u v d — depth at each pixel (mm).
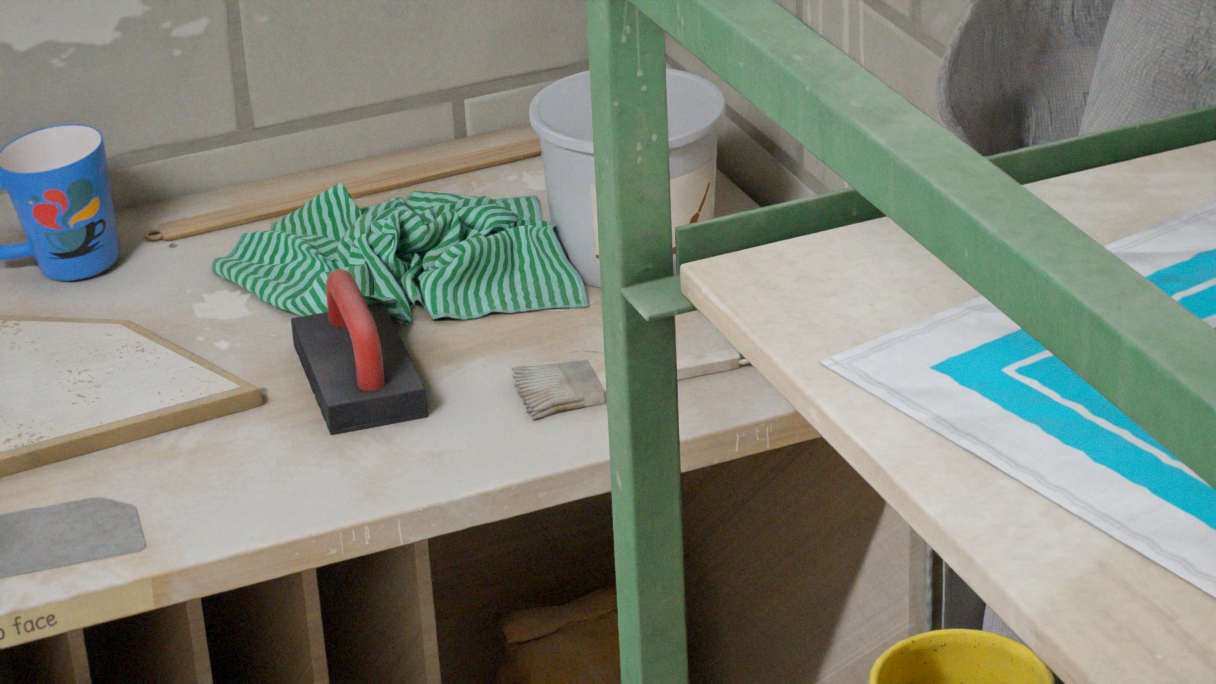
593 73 1089
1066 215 1127
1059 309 765
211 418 2035
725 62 956
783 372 1024
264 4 2346
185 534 1895
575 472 1954
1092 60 1626
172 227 2319
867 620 2253
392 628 2230
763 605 2477
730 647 2587
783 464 2351
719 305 1072
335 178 2407
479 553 2680
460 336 2135
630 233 1107
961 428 976
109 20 2295
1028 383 1003
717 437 1991
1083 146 1178
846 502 2238
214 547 1879
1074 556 901
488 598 2709
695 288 1092
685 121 2149
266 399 2060
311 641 2095
